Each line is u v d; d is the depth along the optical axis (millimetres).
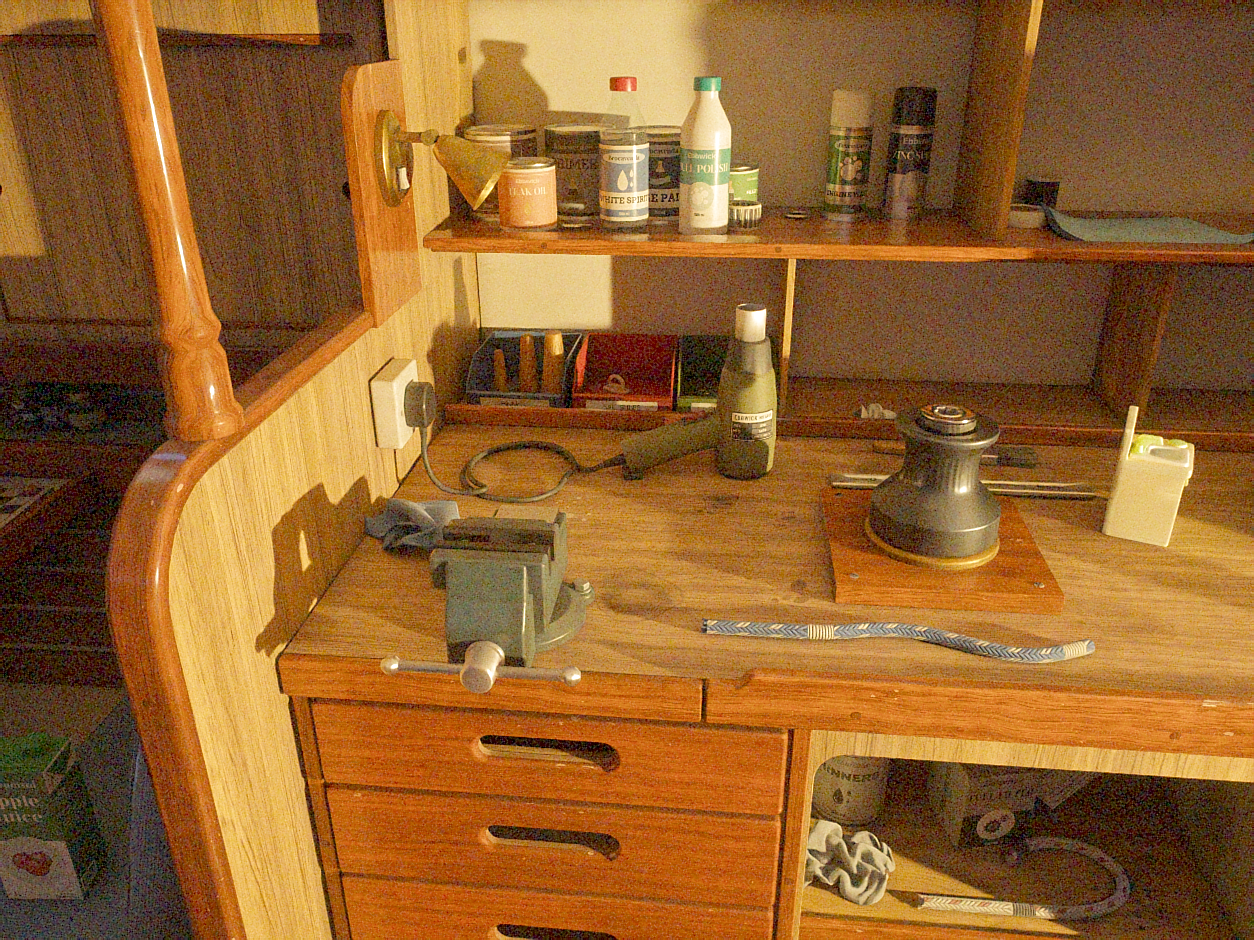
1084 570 1045
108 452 1615
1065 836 1194
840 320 1545
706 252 1212
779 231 1317
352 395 1074
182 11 1188
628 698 881
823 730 876
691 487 1231
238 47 1214
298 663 906
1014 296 1501
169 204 704
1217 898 1106
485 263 1568
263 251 1322
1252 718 820
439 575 834
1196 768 871
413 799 966
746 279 1534
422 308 1307
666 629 951
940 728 858
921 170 1363
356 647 928
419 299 1293
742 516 1160
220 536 802
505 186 1284
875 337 1551
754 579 1033
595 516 1163
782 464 1291
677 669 894
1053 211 1334
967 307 1516
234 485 822
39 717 1787
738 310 1180
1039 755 883
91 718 1781
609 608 985
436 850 991
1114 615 968
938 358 1554
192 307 735
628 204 1272
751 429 1212
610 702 885
